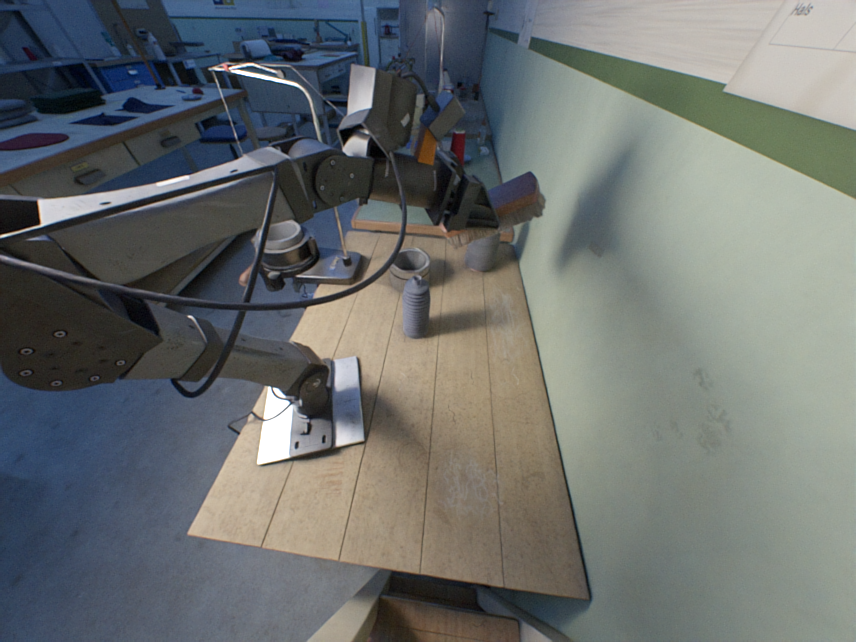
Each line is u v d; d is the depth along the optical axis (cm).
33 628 77.1
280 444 47.1
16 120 121.5
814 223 18.2
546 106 75.1
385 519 41.2
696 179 27.5
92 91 144.9
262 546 38.7
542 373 60.2
